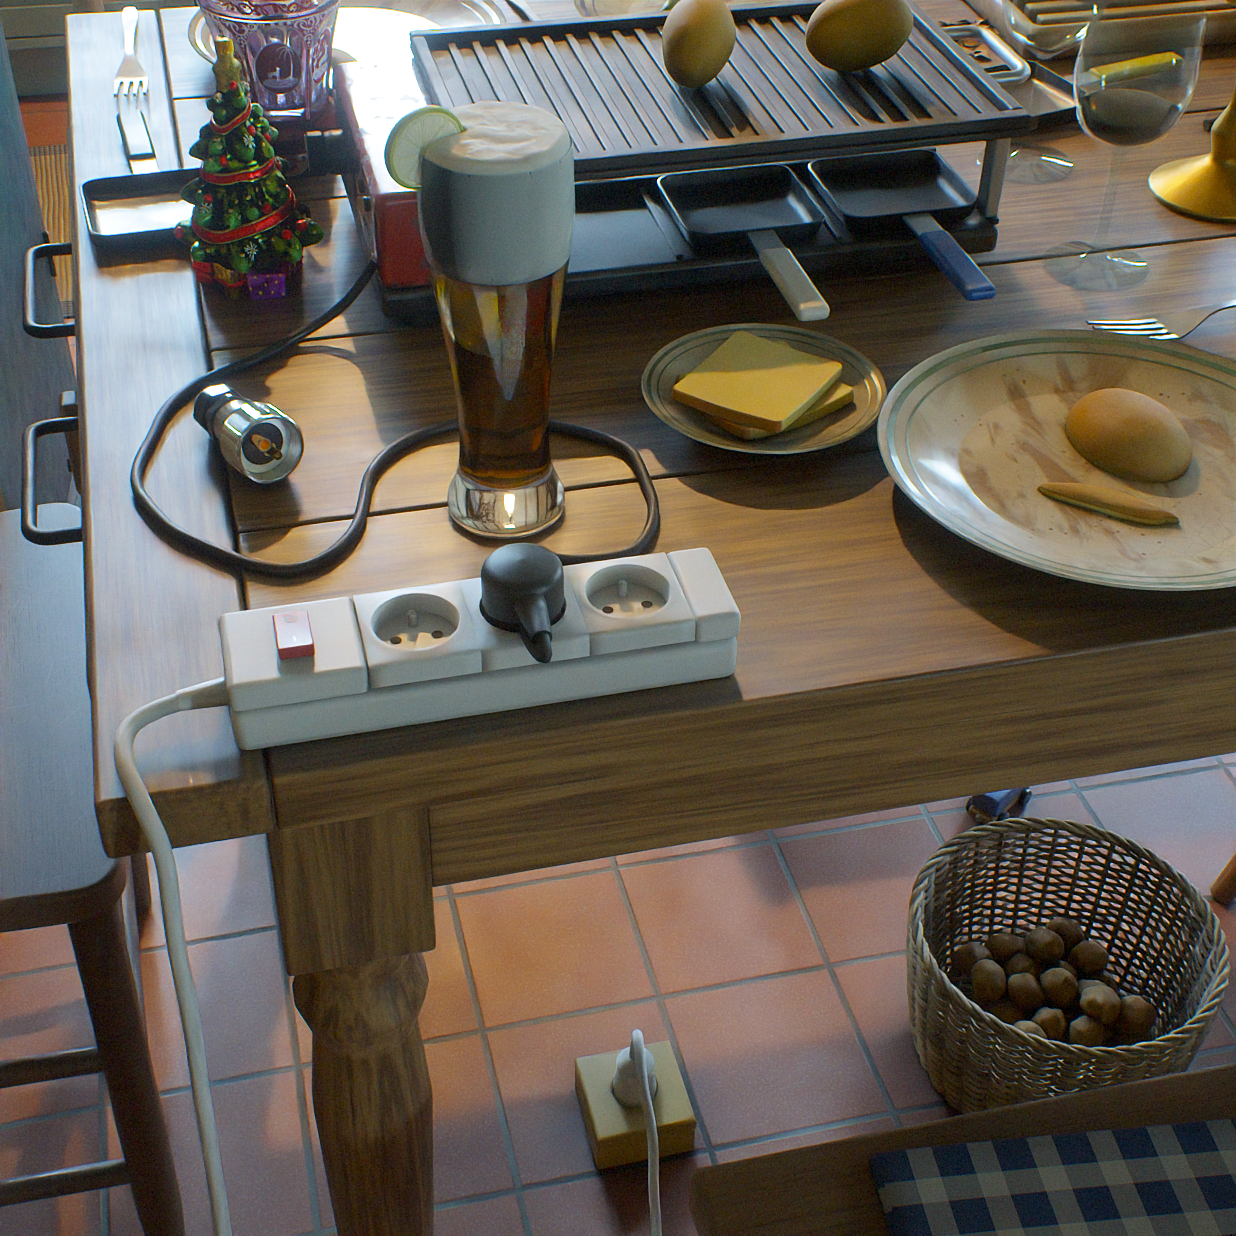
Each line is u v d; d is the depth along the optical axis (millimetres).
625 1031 1619
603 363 1073
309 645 790
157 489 964
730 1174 985
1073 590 904
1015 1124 1013
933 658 861
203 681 842
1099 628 881
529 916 1724
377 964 964
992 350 1049
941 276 1163
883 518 951
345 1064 1021
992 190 1140
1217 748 1026
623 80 1151
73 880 1140
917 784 984
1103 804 1854
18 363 1822
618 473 982
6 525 1437
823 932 1713
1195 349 1045
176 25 1482
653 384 1024
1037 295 1144
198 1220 1469
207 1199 1484
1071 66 1436
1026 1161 988
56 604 1359
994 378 1036
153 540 928
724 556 923
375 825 894
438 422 1020
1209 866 1789
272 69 1215
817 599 896
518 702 822
